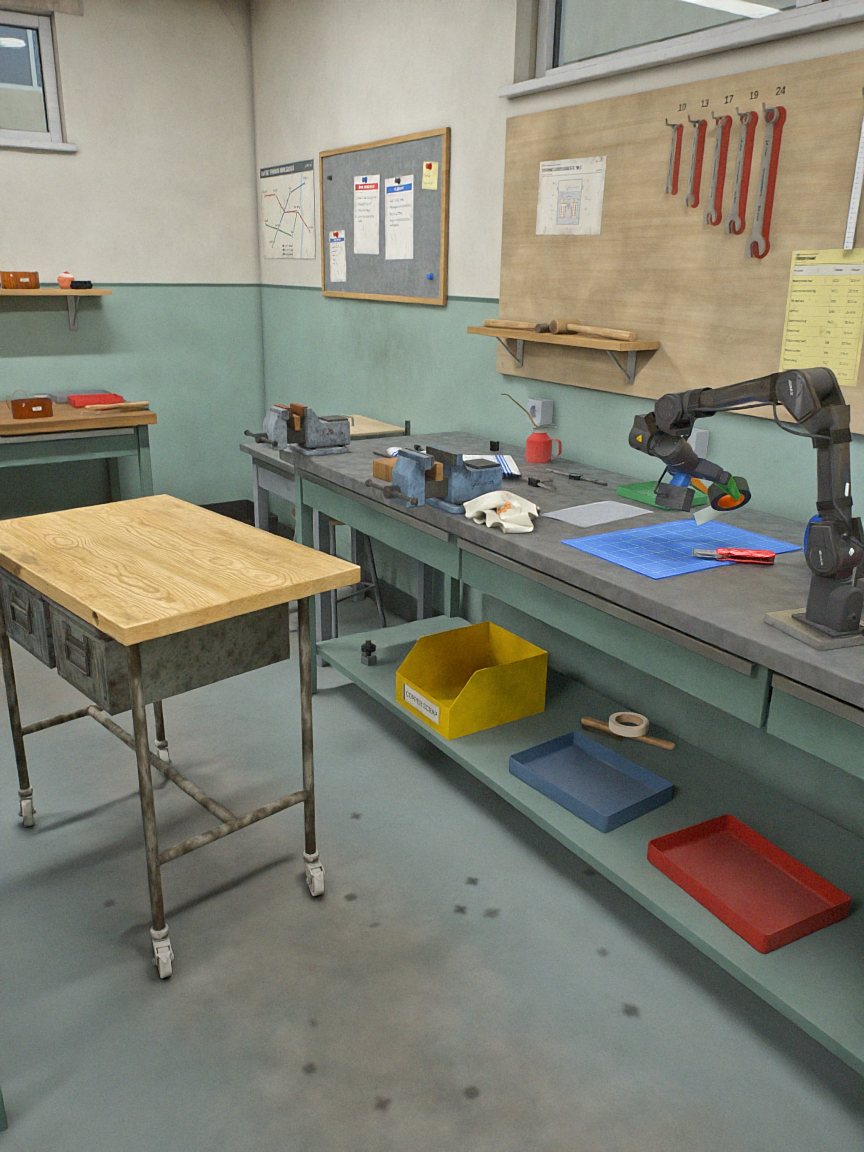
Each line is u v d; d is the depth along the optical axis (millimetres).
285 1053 1830
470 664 3042
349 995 1978
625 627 1873
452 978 2030
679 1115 1711
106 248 4350
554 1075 1791
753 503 2408
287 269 4503
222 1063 1805
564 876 2377
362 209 3796
